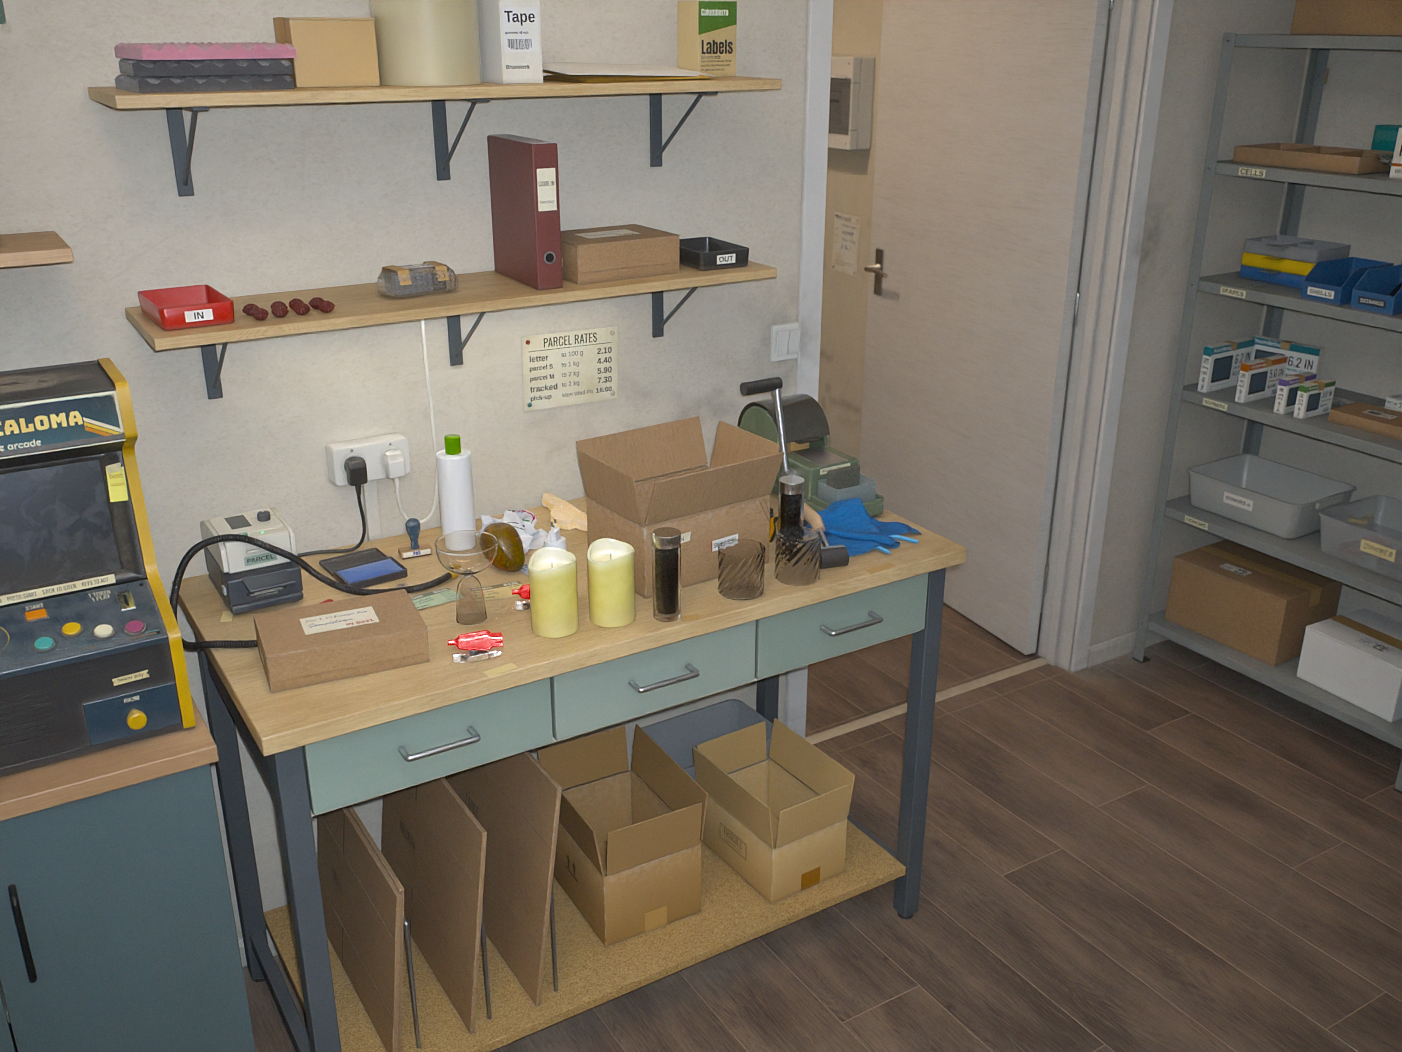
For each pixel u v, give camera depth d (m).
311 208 2.186
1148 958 2.604
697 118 2.522
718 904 2.540
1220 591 3.568
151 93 1.799
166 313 1.913
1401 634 3.330
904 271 4.067
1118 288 3.325
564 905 2.536
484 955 2.196
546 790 2.182
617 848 2.345
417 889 2.392
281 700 1.850
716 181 2.591
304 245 2.199
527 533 2.388
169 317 1.917
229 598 2.089
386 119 2.205
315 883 1.906
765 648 2.241
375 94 1.934
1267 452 3.765
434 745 1.941
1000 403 3.736
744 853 2.588
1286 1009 2.472
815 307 2.809
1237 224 3.504
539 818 2.213
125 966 1.896
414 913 2.418
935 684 2.512
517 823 2.294
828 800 2.522
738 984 2.529
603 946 2.424
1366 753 3.333
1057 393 3.525
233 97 1.832
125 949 1.887
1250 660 3.513
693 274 2.364
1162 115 3.214
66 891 1.811
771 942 2.644
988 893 2.794
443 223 2.317
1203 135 3.317
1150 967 2.579
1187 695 3.614
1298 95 3.467
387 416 2.377
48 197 1.973
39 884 1.787
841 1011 2.461
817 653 2.313
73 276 2.026
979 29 3.559
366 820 2.632
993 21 3.502
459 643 1.980
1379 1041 2.397
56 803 1.752
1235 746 3.362
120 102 1.758
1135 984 2.534
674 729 2.886
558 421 2.573
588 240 2.290
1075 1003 2.484
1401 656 3.215
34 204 1.966
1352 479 3.554
